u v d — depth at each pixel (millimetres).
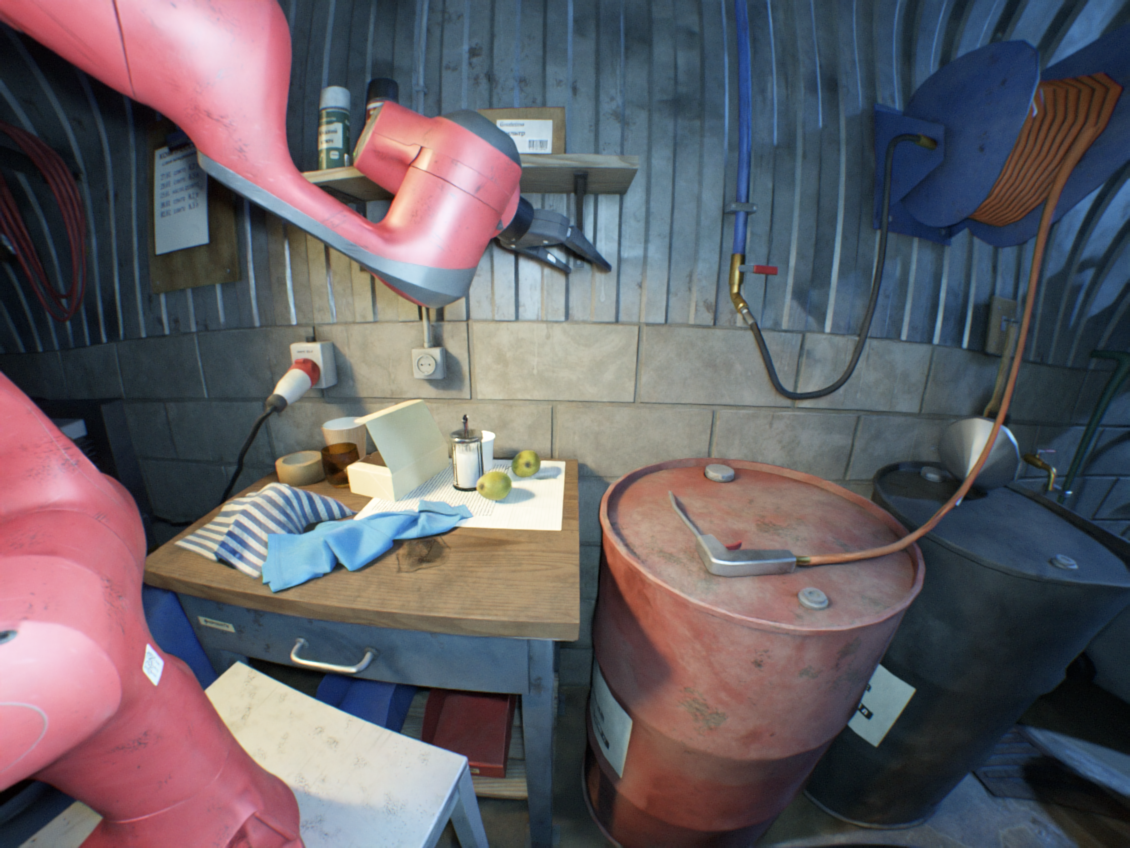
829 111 754
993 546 601
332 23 718
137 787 193
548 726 636
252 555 594
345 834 316
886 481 902
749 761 559
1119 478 1004
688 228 867
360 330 962
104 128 779
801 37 690
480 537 693
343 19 716
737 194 803
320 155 719
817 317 915
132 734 179
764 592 553
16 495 169
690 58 741
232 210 854
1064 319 840
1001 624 528
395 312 953
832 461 1027
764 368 955
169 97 170
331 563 583
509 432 1034
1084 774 809
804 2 655
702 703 562
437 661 575
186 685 239
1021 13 633
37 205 847
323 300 940
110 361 1008
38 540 150
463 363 981
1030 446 981
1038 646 500
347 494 829
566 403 1008
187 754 220
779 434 1008
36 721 117
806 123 764
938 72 534
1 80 755
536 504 808
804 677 495
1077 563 507
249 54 176
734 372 962
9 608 119
